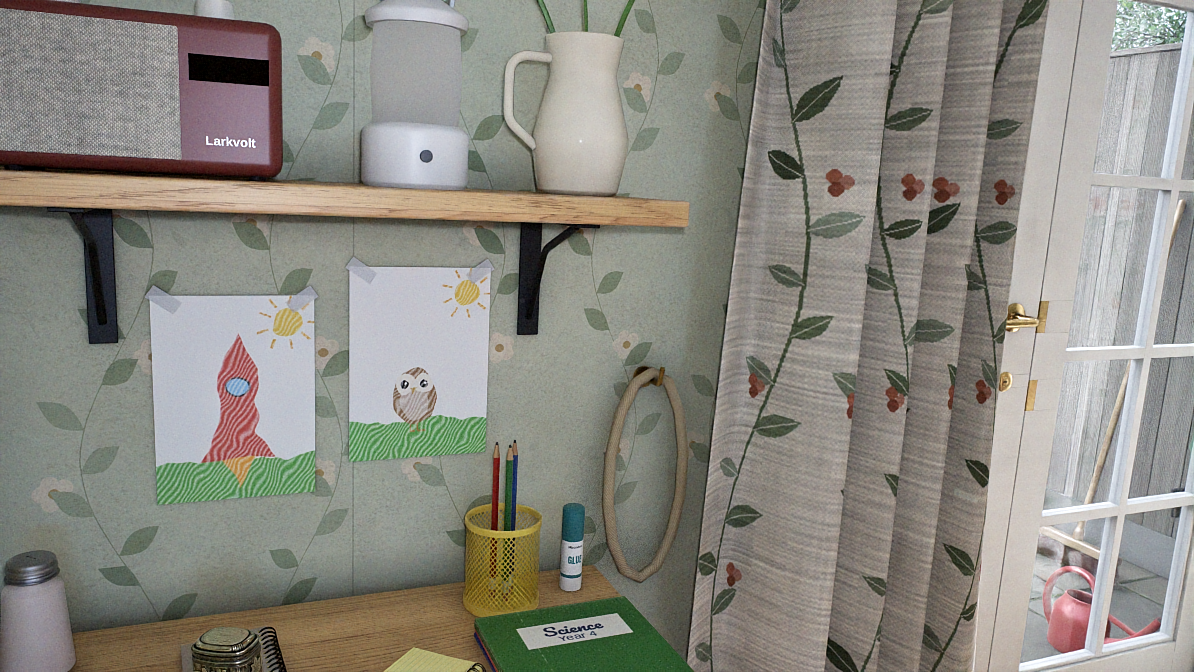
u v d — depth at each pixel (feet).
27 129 2.102
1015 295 5.188
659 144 3.306
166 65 2.181
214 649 2.380
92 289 2.653
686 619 3.761
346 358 3.000
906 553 3.555
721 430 3.350
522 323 3.208
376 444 3.089
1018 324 4.966
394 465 3.135
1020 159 3.299
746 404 3.427
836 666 3.570
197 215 2.741
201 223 2.750
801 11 3.158
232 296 2.817
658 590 3.677
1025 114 3.272
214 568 2.958
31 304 2.612
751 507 3.447
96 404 2.728
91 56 2.121
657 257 3.390
